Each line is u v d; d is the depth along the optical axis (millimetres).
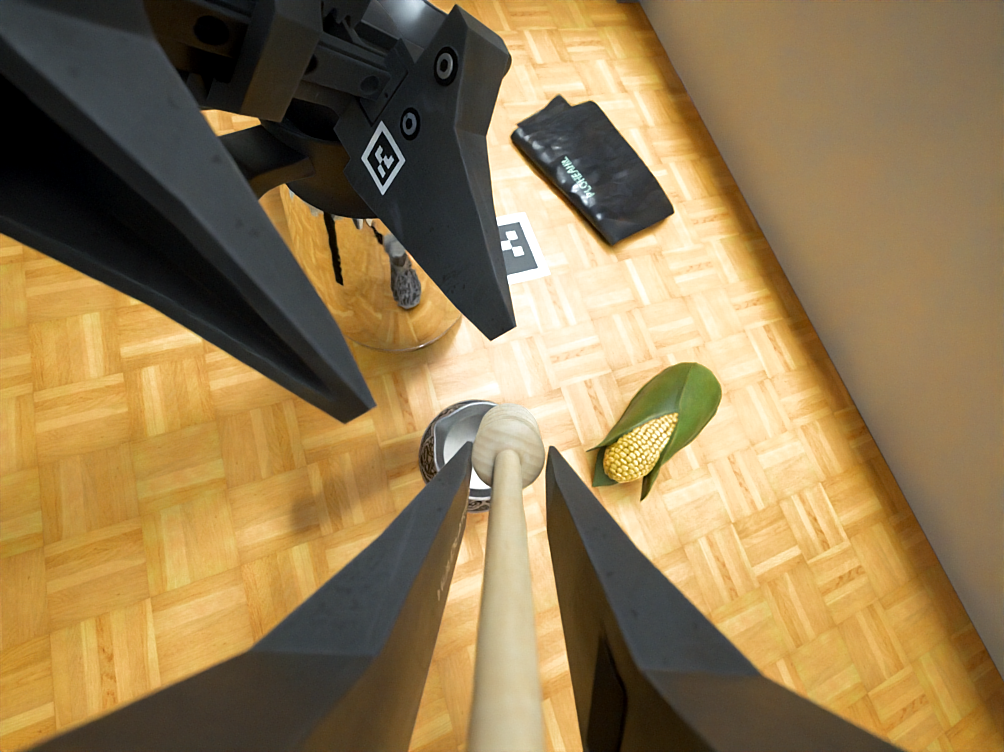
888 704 331
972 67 275
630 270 407
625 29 513
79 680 243
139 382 295
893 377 372
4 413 274
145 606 259
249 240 53
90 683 244
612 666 55
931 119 301
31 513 262
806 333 427
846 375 412
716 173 470
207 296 66
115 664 248
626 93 480
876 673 336
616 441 311
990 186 282
